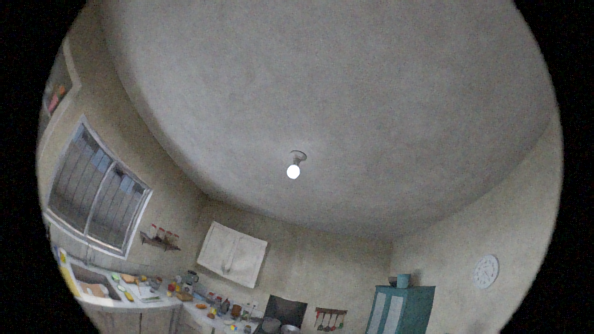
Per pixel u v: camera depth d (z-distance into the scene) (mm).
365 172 878
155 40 430
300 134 769
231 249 1764
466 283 514
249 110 718
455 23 195
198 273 1726
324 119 662
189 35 430
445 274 818
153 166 1301
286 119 713
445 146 560
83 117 379
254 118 754
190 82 636
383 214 1302
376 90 493
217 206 2416
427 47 308
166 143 1288
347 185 1036
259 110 706
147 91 732
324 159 877
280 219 2241
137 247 994
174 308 860
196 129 951
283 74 537
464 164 586
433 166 682
